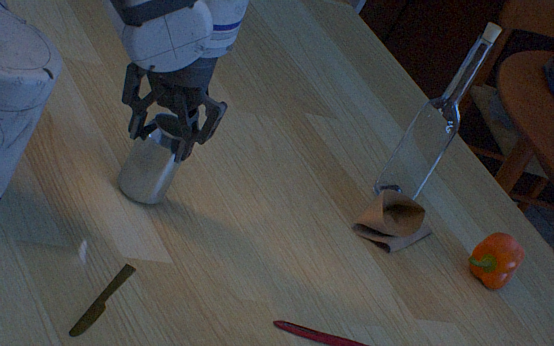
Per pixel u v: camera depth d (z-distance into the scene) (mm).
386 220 2274
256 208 2151
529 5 4118
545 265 2447
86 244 1867
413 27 4694
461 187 2551
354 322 2012
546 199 4900
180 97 1903
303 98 2554
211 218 2067
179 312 1838
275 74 2584
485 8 4444
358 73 2767
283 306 1962
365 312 2048
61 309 1729
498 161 4681
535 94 3389
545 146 3140
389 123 2637
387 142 2564
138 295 1827
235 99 2424
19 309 1691
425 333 2076
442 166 2588
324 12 2953
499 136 3985
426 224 2367
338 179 2355
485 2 4447
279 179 2260
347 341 1941
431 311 2137
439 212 2426
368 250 2203
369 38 2949
